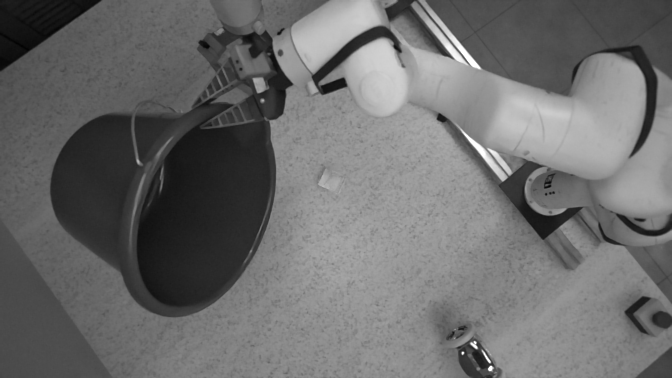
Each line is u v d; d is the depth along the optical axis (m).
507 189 1.096
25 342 0.922
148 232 0.829
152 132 0.598
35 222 1.121
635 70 0.456
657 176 0.536
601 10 1.933
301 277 1.115
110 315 1.101
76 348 1.044
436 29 1.140
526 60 1.907
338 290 1.113
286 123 1.153
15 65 1.160
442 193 1.139
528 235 1.131
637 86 0.457
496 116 0.482
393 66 0.479
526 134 0.479
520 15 1.927
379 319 1.107
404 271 1.119
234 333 1.099
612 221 0.733
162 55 1.167
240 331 1.100
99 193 0.581
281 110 0.574
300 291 1.111
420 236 1.128
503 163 1.108
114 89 1.157
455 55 1.134
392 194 1.138
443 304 1.112
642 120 0.469
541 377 1.097
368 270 1.118
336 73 1.168
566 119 0.470
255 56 0.478
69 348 1.023
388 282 1.116
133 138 0.543
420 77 0.579
